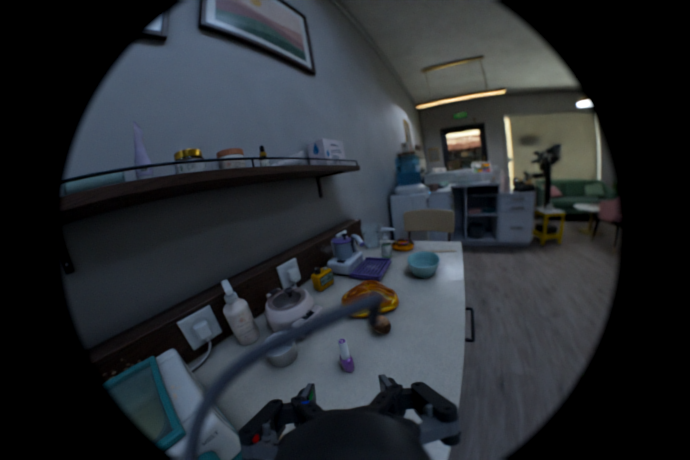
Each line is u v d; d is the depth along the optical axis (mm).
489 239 2209
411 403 114
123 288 275
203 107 410
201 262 436
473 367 807
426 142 4000
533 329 869
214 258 467
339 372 297
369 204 1321
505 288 1351
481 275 1644
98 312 222
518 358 741
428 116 3768
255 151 570
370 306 54
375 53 1583
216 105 441
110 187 176
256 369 316
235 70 469
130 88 246
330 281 610
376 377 275
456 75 2216
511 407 521
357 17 1159
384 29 1331
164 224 359
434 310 408
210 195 456
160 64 286
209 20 342
